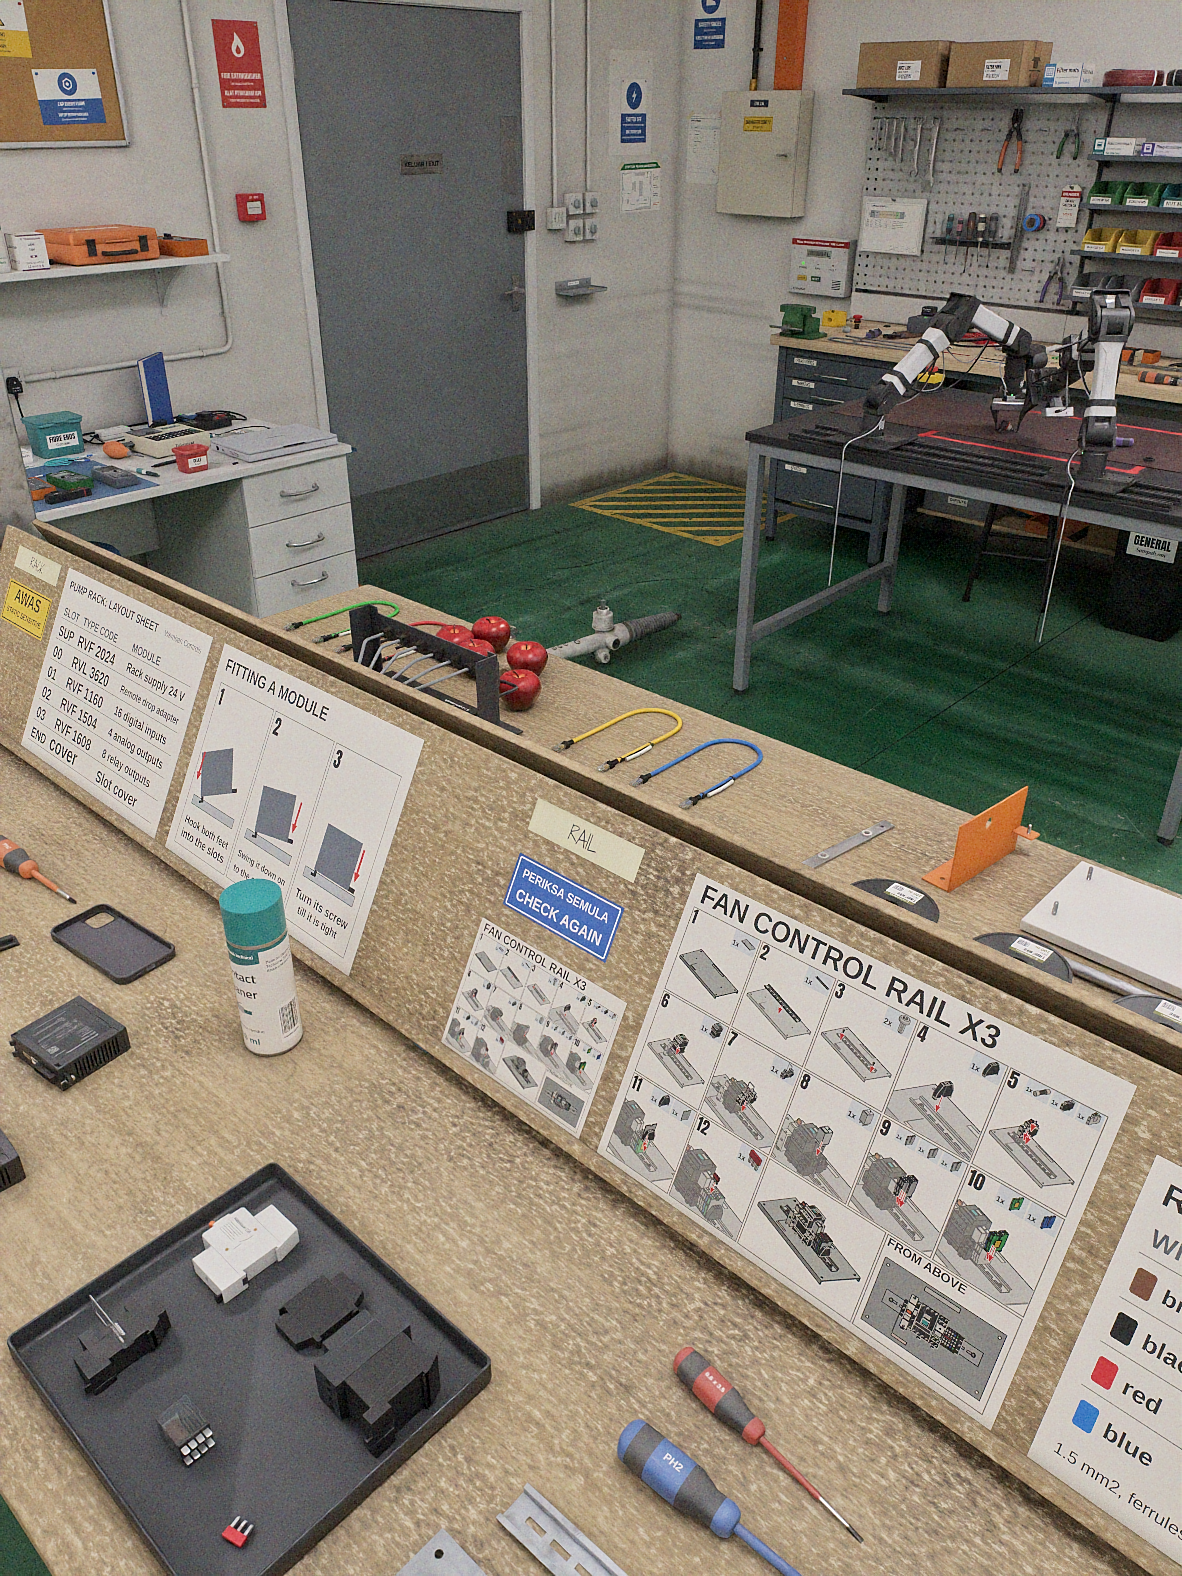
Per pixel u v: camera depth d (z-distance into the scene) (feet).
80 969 4.843
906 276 16.932
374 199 15.323
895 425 12.112
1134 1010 4.291
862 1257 3.316
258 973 4.202
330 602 8.438
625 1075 3.846
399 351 16.403
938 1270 3.186
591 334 18.994
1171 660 14.072
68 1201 3.817
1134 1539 2.823
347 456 16.358
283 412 15.390
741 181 18.038
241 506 12.596
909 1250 3.238
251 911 4.080
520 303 17.704
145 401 13.435
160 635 5.667
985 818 5.284
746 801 6.025
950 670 13.812
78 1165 3.946
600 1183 3.884
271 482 12.668
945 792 11.349
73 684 6.098
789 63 17.017
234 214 14.021
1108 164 14.718
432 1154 3.990
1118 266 15.078
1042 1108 3.065
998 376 14.527
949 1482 3.040
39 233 11.759
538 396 18.538
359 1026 4.545
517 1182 3.887
